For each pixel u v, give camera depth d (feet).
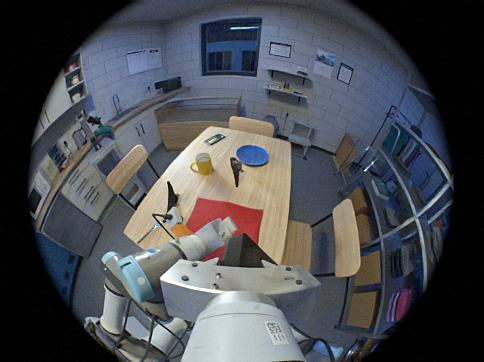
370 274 1.774
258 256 0.574
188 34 3.352
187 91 6.392
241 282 0.270
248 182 2.061
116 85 2.872
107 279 0.323
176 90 5.622
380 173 3.416
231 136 2.949
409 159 2.703
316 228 4.007
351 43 1.674
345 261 1.191
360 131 5.042
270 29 2.800
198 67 5.223
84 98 1.435
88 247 2.138
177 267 0.297
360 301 1.470
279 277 0.292
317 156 6.857
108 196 3.466
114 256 0.462
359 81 3.061
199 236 0.722
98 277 1.802
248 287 0.248
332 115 5.298
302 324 1.887
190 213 1.656
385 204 2.550
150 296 0.275
